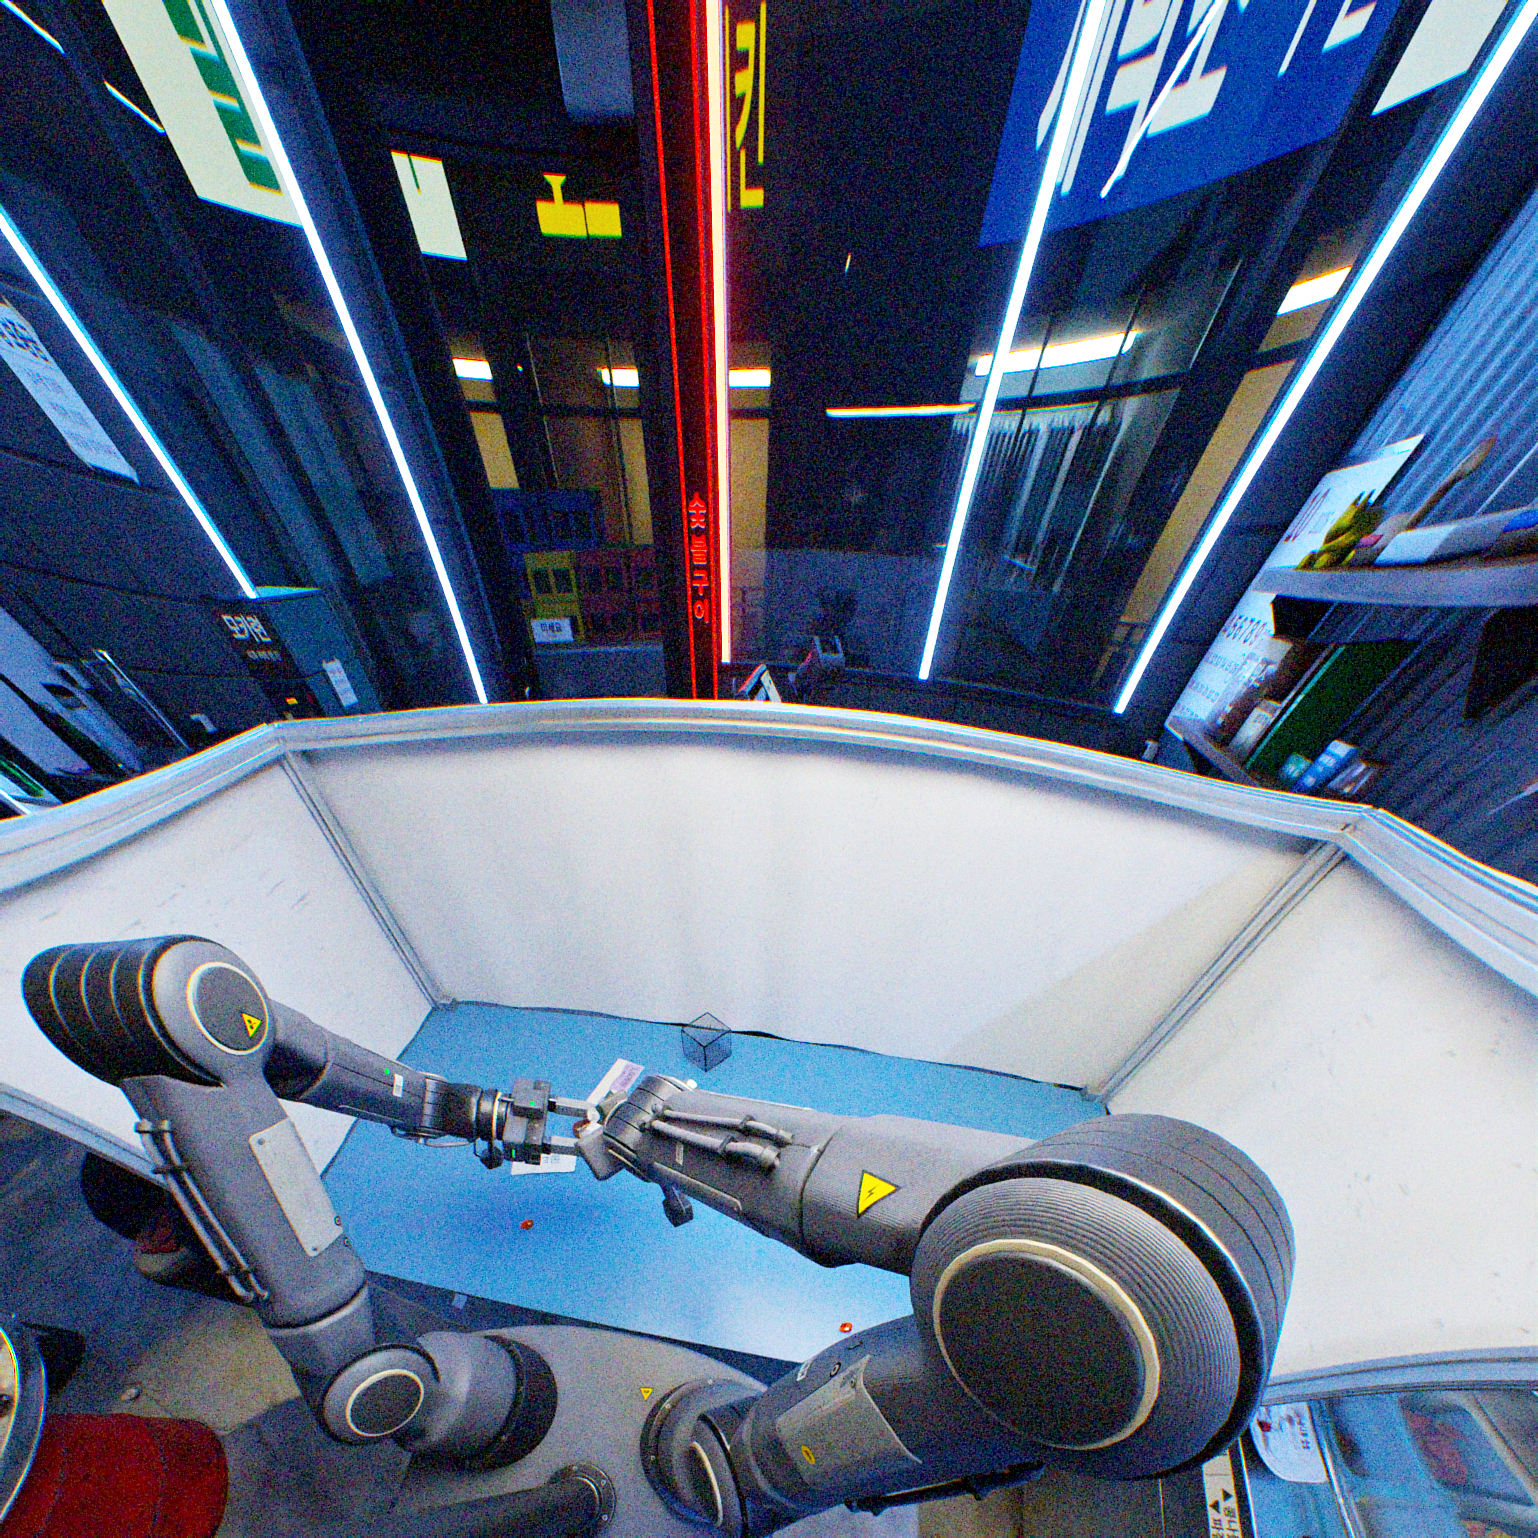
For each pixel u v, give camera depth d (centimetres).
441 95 112.8
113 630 189.8
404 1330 44.0
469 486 146.3
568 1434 55.4
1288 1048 57.7
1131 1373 9.3
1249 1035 63.8
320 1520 128.4
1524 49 99.5
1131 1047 89.5
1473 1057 38.3
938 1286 13.4
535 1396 53.8
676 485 134.9
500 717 56.2
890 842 67.6
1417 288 109.2
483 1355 50.5
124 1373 145.5
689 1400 49.1
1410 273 108.2
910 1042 101.3
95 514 165.5
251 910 66.0
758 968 93.8
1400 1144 42.8
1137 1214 9.1
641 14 101.1
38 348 145.0
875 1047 104.9
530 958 100.3
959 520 132.4
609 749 62.0
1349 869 49.9
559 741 61.3
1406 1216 41.4
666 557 155.2
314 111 113.4
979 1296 12.0
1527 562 72.5
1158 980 76.2
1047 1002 85.9
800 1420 23.5
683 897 81.9
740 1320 78.4
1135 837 57.9
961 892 71.5
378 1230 85.2
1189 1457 9.3
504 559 159.9
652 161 106.9
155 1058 22.4
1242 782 110.9
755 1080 102.0
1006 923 74.5
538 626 178.8
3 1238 170.5
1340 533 101.8
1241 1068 65.5
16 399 153.0
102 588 180.4
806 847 70.5
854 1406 19.1
